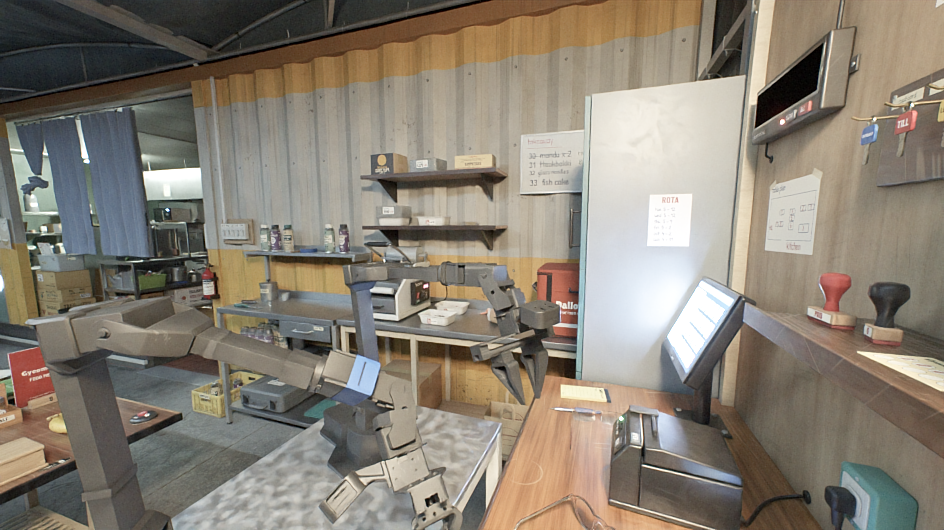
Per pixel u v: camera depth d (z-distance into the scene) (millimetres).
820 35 699
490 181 2138
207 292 3053
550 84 2050
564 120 2023
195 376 3461
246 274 3024
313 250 2546
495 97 2175
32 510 1356
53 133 3888
